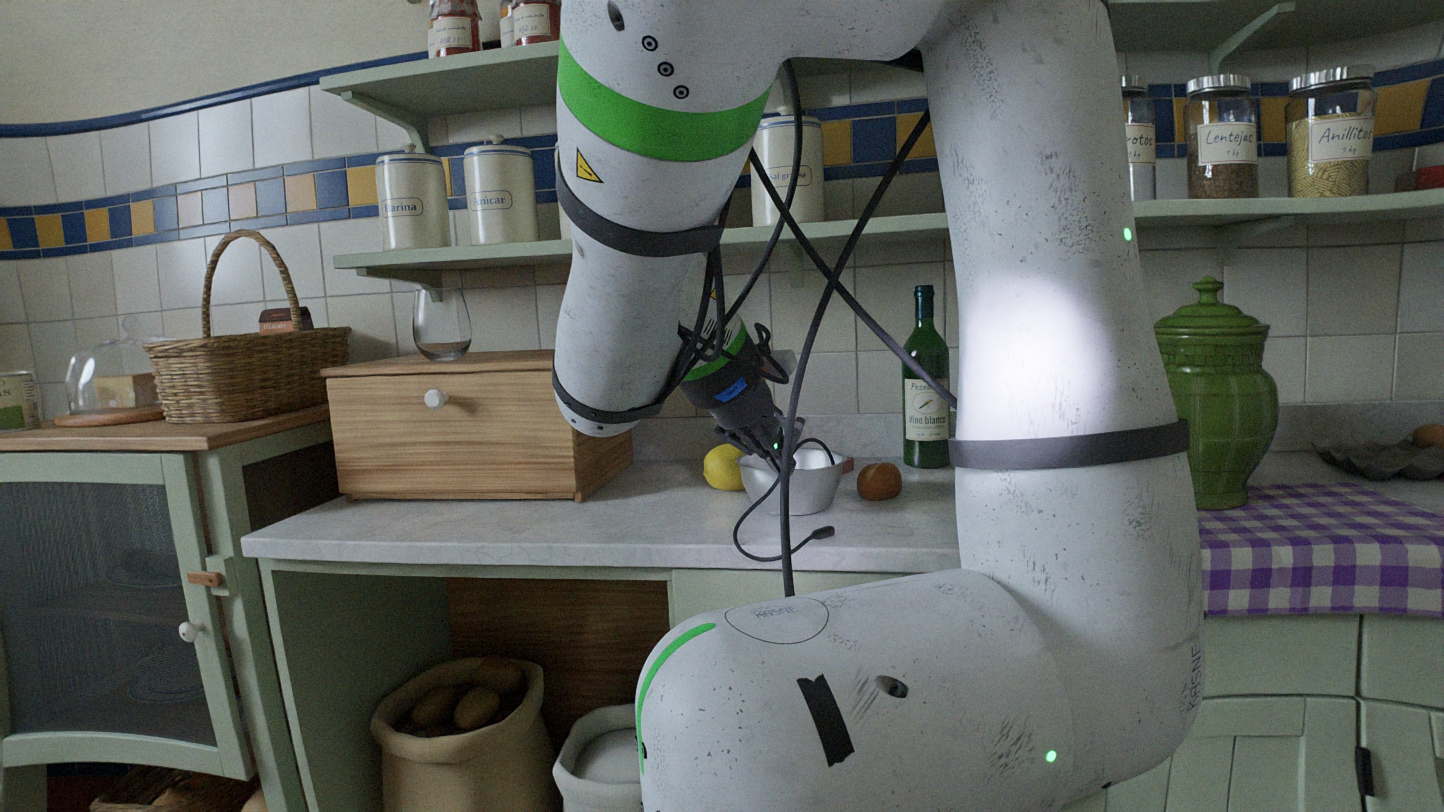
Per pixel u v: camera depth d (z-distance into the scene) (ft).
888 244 4.393
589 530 3.354
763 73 1.351
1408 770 2.705
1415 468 3.264
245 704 3.892
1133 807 2.936
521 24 3.869
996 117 1.293
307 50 4.944
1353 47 3.792
